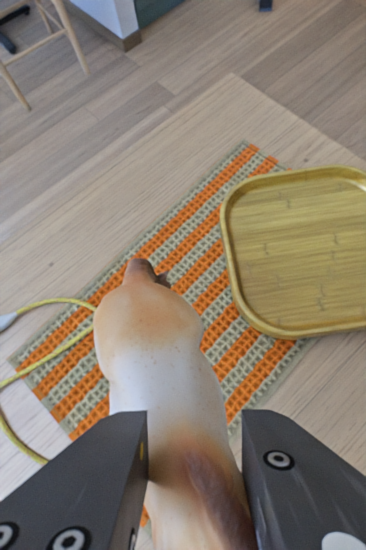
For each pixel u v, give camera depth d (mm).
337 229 353
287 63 1490
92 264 376
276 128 426
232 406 309
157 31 1636
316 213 362
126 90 1504
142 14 1600
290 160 407
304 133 420
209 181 402
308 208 365
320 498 72
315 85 1430
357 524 65
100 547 61
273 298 331
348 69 1449
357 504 70
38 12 1763
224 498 96
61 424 315
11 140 1447
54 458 88
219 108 446
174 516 100
